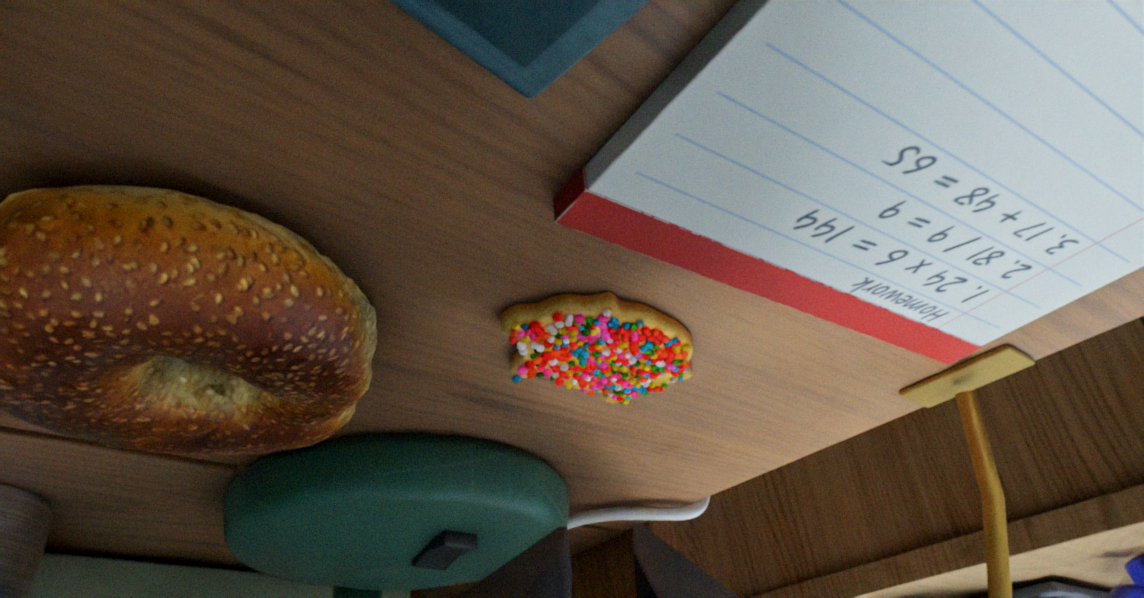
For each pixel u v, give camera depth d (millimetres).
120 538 335
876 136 149
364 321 176
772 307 214
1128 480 477
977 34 130
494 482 268
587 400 255
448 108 144
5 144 143
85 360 152
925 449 586
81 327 143
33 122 139
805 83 136
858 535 608
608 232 167
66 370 155
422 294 195
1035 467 521
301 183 157
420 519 265
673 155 149
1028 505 518
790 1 122
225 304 148
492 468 269
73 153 146
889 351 242
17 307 140
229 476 286
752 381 253
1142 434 479
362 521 262
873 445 621
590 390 236
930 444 584
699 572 101
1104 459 491
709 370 243
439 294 195
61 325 142
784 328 224
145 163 149
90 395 168
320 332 163
